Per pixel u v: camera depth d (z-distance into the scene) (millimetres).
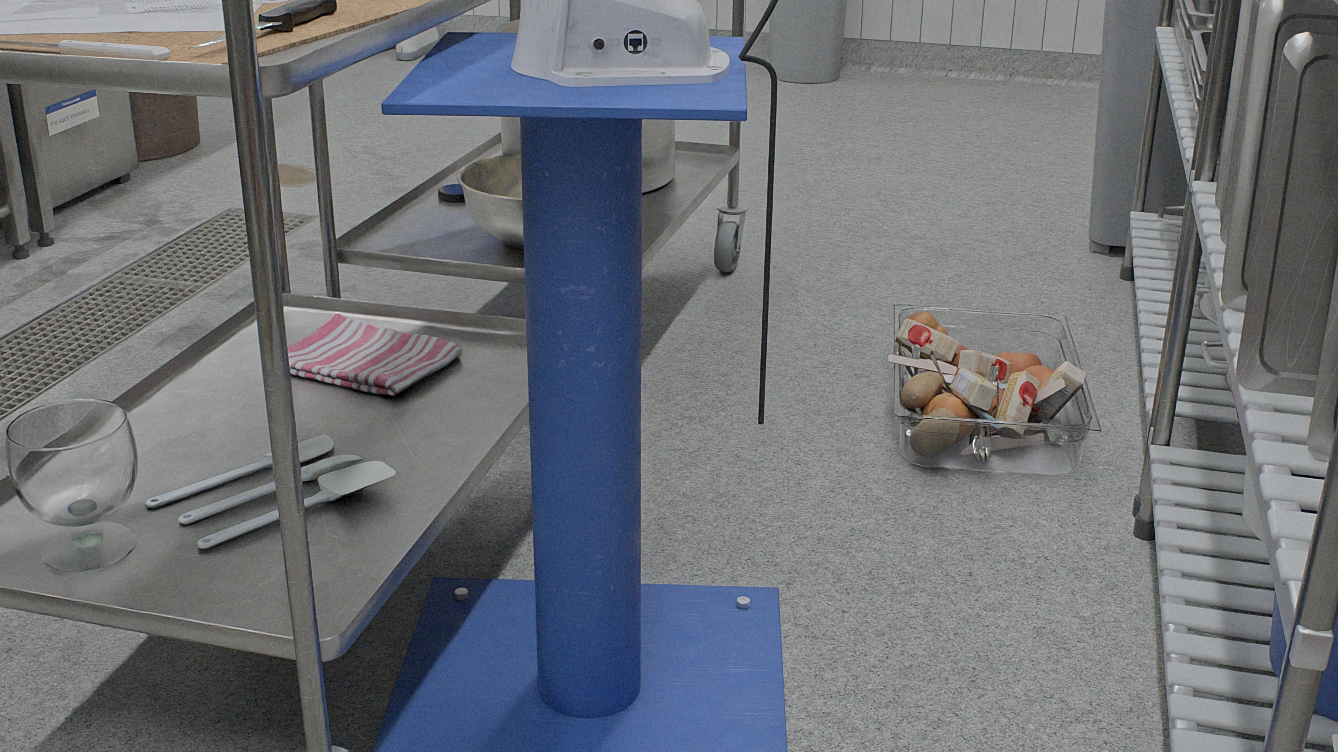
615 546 1658
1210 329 2520
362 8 1557
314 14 1486
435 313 2238
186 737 1719
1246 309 1307
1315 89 1260
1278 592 1057
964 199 3724
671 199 2849
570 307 1526
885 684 1834
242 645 1451
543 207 1492
